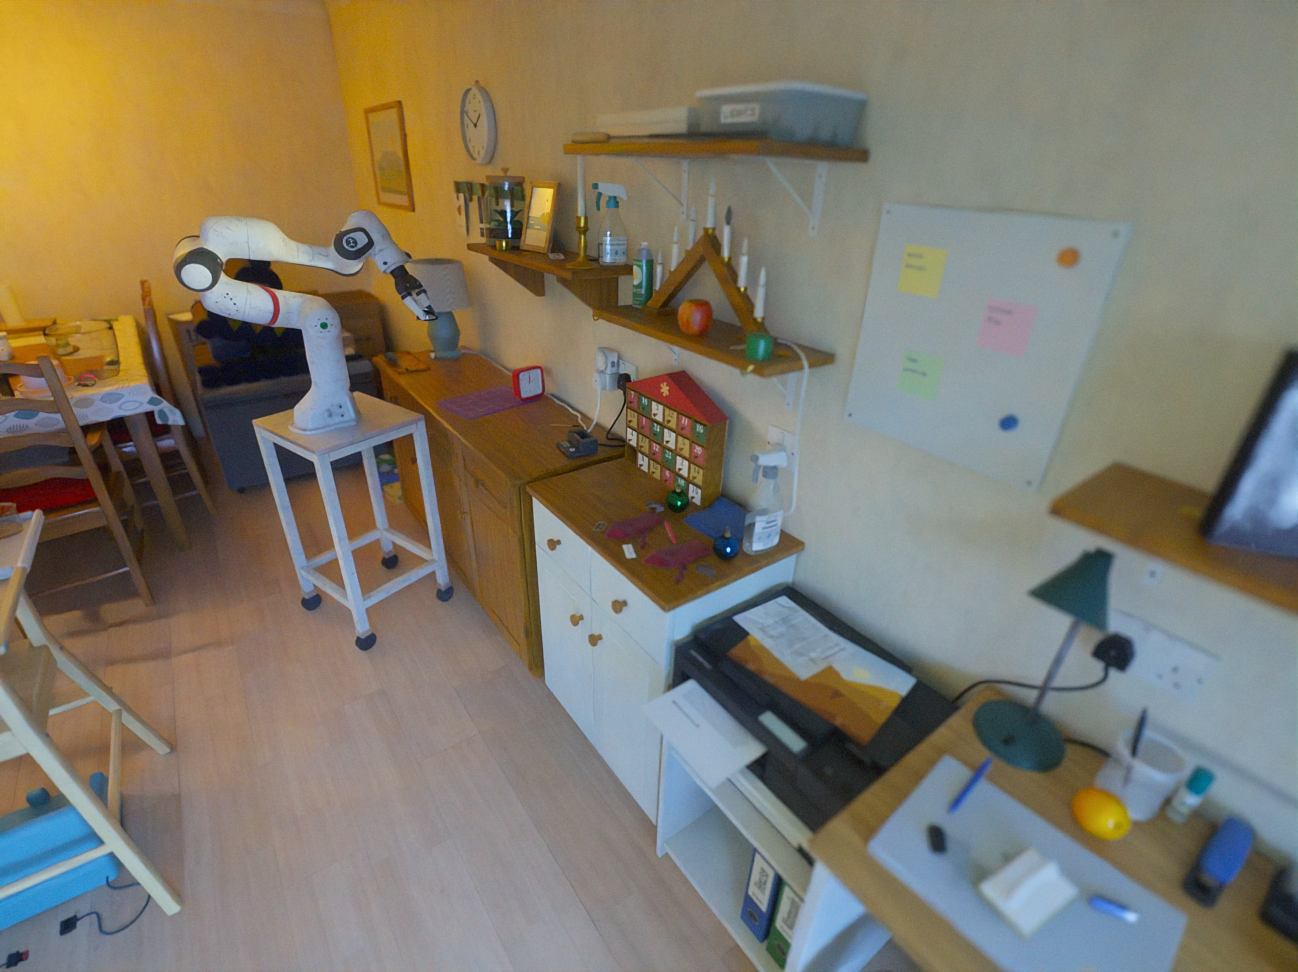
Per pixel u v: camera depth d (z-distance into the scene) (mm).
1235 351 721
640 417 1640
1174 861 799
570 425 1978
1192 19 672
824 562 1372
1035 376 905
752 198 1268
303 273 3775
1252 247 684
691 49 1294
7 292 2870
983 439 995
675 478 1584
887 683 1129
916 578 1184
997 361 944
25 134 2823
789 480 1395
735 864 1468
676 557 1313
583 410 2102
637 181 1554
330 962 1297
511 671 2095
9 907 1284
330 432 1905
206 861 1475
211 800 1621
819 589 1406
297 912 1384
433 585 2506
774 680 1126
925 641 1204
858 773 977
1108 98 755
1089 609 777
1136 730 869
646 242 1486
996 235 897
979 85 871
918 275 1011
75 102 2883
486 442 1845
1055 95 800
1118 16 724
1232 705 812
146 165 3137
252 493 3137
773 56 1136
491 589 2115
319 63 3402
